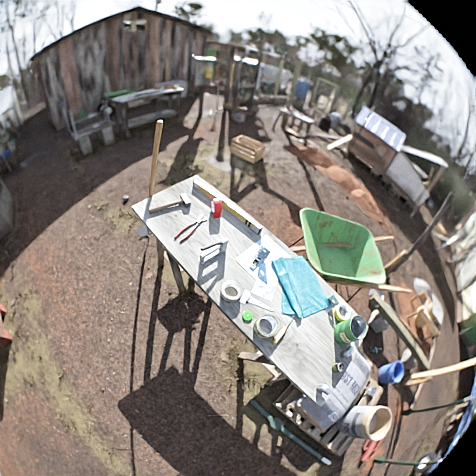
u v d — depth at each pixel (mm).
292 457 887
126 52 3536
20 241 1922
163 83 5068
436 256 2302
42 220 2141
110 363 1338
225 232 1193
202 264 1059
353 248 1645
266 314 862
